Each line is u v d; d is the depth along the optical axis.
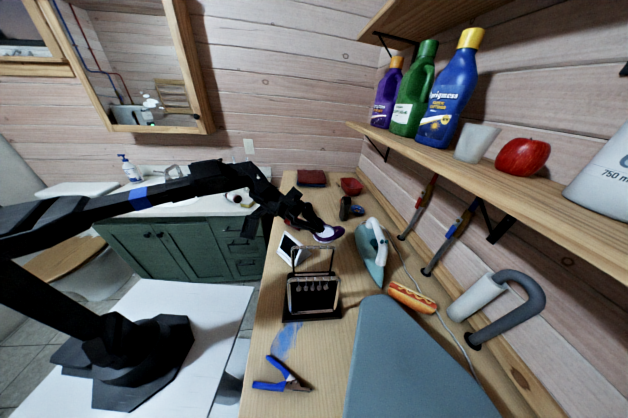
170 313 0.464
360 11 0.876
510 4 0.352
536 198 0.203
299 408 0.302
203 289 0.538
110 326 0.291
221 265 1.188
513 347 0.372
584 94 0.259
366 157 1.275
